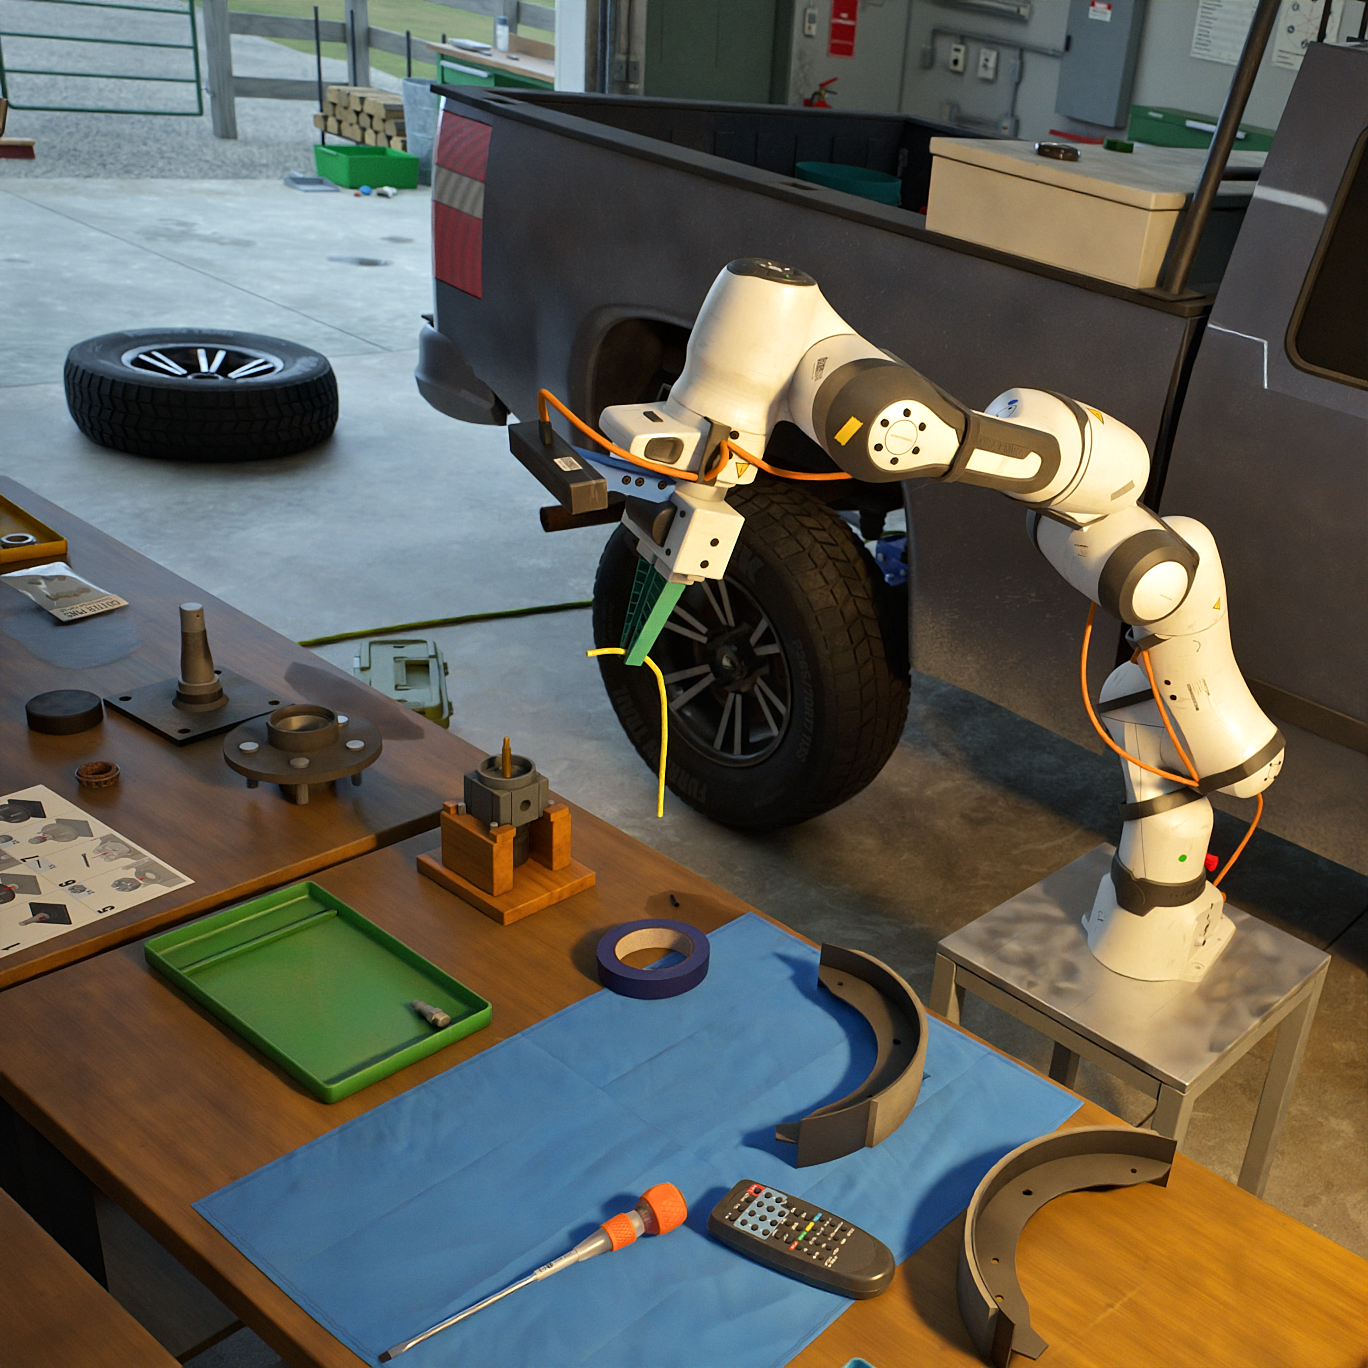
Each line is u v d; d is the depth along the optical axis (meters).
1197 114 7.052
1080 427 1.434
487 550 4.637
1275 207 2.420
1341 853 2.610
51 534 2.226
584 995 1.515
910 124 4.667
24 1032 1.341
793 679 3.148
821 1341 1.189
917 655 2.984
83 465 4.699
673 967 1.535
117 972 1.431
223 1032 1.383
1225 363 2.458
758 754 3.295
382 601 4.193
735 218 2.940
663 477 1.249
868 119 4.514
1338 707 2.500
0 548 2.182
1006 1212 1.307
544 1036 1.450
